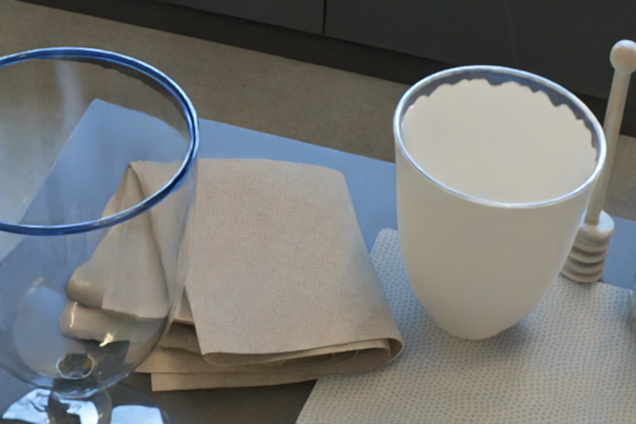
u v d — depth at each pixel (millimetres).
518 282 527
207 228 598
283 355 549
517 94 555
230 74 2031
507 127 564
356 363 564
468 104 561
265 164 621
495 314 542
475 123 566
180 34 2104
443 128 564
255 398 559
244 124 1948
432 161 571
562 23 1800
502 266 519
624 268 601
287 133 1931
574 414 542
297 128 1938
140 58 2067
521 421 542
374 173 653
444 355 569
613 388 551
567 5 1781
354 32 1941
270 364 562
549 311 583
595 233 579
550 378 557
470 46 1880
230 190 611
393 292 596
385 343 553
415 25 1895
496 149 572
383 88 1995
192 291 565
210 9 2014
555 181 559
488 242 511
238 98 1990
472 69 554
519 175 573
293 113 1962
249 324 556
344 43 1998
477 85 557
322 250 584
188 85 2016
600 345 568
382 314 561
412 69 1979
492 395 552
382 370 565
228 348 544
